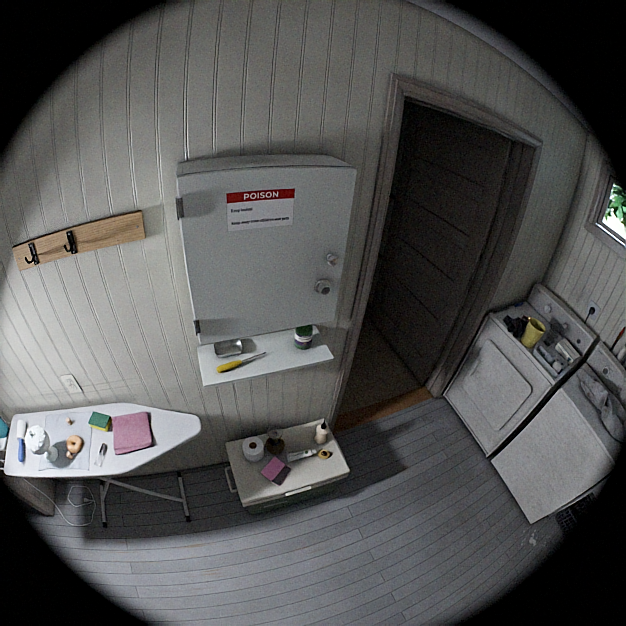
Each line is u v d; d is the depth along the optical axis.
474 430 2.034
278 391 1.529
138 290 0.926
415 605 1.077
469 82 0.798
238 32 0.534
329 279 0.943
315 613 1.078
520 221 1.383
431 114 1.806
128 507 1.447
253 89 0.668
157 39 0.467
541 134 1.047
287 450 1.579
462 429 2.121
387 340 2.877
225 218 0.707
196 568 1.233
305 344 1.182
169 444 1.051
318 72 0.683
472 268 1.752
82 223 0.710
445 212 1.876
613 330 1.333
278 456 1.546
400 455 1.959
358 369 2.588
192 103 0.636
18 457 0.762
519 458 1.566
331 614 1.073
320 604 1.128
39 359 0.893
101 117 0.549
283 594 1.172
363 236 1.121
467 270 1.797
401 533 1.496
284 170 0.681
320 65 0.669
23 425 0.888
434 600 1.084
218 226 0.713
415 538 1.459
